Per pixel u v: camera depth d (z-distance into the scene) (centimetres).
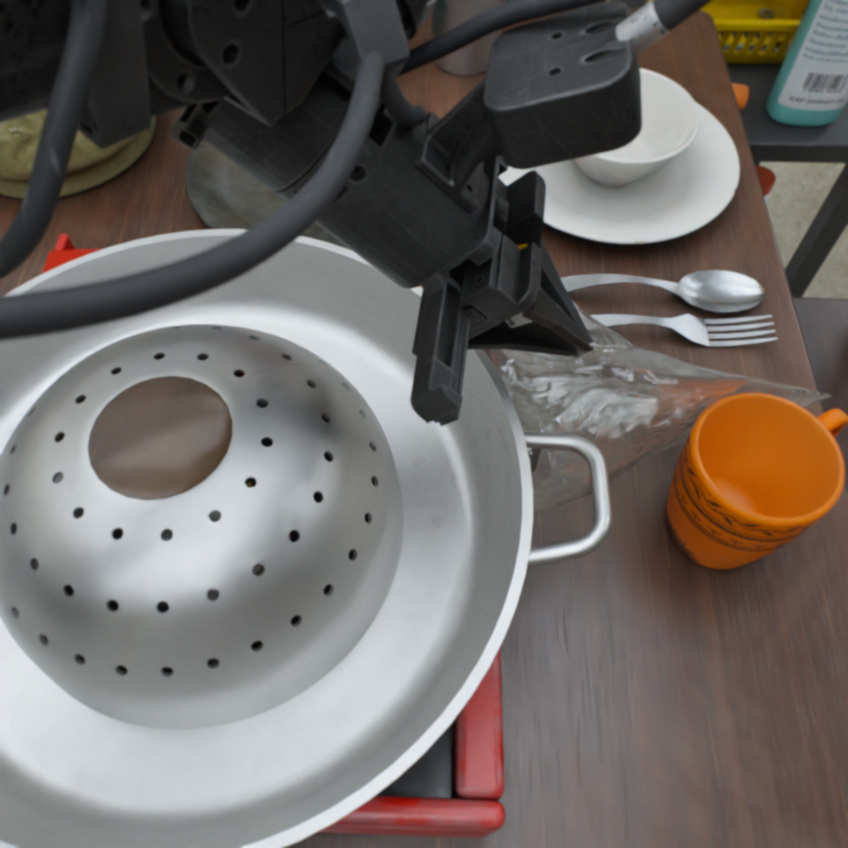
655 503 51.9
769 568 49.5
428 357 29.6
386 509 35.5
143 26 19.7
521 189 34.4
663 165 67.5
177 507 30.8
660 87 65.3
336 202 28.9
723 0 114.5
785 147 100.5
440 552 38.7
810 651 46.8
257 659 31.7
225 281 15.5
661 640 47.3
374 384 43.8
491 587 35.4
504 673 46.4
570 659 46.8
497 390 38.2
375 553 34.6
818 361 93.8
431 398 28.4
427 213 29.6
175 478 31.3
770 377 56.8
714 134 67.6
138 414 32.8
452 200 29.9
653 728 44.7
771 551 45.3
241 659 31.4
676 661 46.6
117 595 30.1
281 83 23.4
